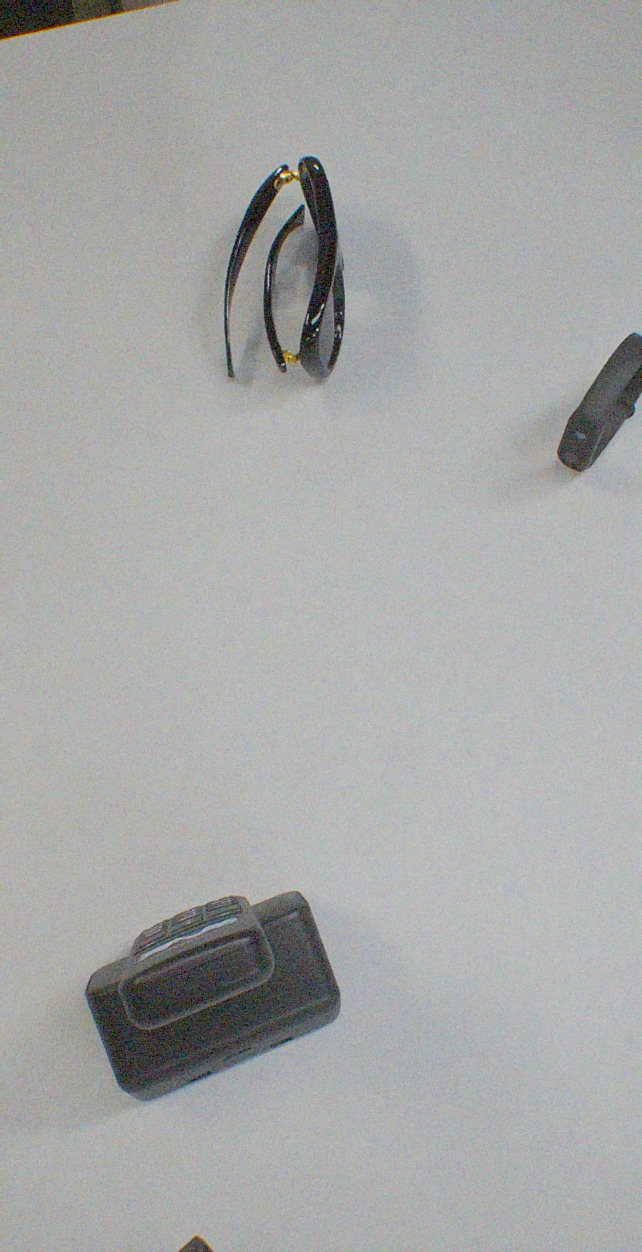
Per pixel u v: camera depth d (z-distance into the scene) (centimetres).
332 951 54.7
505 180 72.6
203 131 73.9
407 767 58.1
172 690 59.6
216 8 78.0
